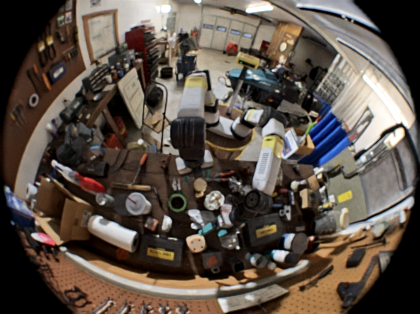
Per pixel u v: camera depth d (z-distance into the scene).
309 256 0.413
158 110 2.271
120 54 1.248
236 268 0.426
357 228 0.397
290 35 2.450
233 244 0.540
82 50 0.641
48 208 0.247
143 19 1.563
